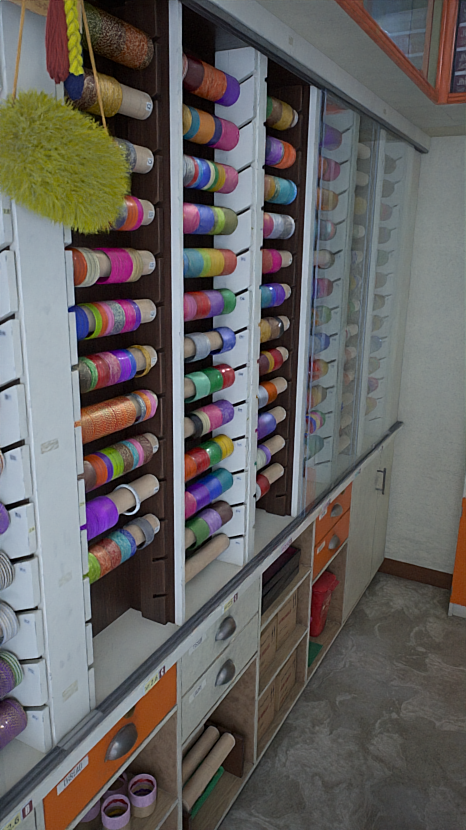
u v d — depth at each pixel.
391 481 3.322
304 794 2.059
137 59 1.114
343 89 1.793
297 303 1.891
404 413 3.202
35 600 1.016
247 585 1.683
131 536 1.306
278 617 2.184
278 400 1.980
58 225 0.938
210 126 1.336
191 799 1.740
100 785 1.260
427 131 2.699
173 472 1.372
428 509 3.257
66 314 0.980
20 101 0.756
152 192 1.215
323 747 2.253
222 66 1.438
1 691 1.020
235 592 1.620
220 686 1.719
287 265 1.843
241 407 1.625
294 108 1.743
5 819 0.970
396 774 2.143
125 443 1.267
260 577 1.866
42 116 0.760
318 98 1.737
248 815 1.979
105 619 1.451
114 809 1.485
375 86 1.960
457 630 2.957
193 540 1.549
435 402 3.112
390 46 1.600
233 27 1.259
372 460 2.890
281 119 1.641
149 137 1.190
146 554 1.446
